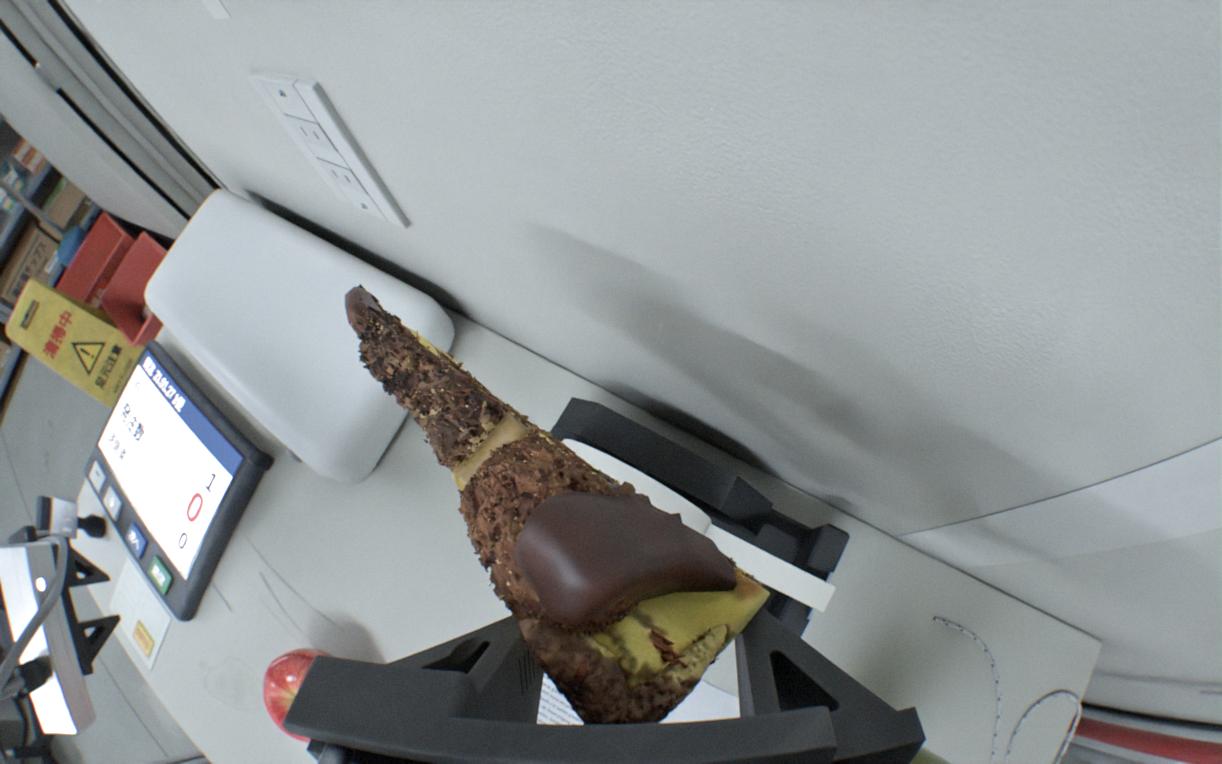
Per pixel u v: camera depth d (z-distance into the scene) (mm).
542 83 142
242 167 413
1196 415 89
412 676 77
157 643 363
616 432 330
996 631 313
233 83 245
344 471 351
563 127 157
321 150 262
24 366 1668
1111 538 167
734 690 327
